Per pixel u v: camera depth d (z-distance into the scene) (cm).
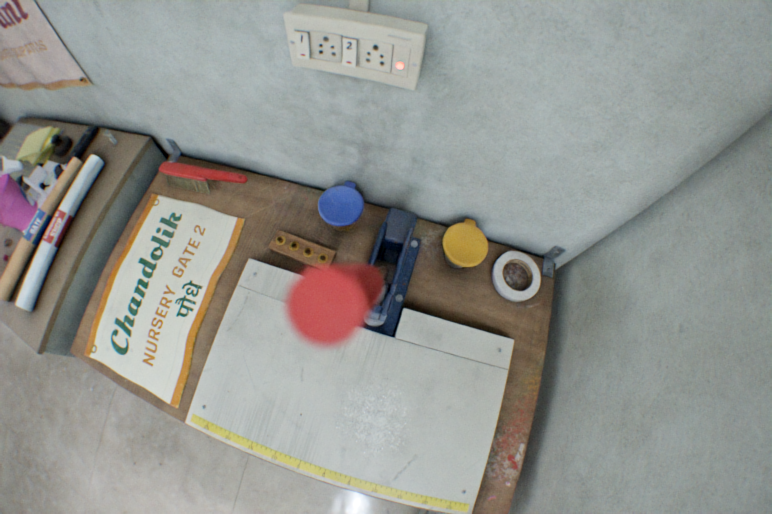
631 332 44.2
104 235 65.2
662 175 39.8
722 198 30.1
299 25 33.2
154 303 63.2
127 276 64.8
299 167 71.5
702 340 29.4
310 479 117.8
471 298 69.4
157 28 39.2
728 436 21.0
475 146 50.3
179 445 116.4
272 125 59.4
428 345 61.7
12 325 49.2
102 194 63.4
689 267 34.8
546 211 59.5
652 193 43.9
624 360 43.7
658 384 34.7
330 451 53.4
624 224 53.5
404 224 51.4
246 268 64.4
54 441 105.0
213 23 37.9
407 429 55.8
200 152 76.2
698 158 33.8
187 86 52.6
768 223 22.2
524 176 52.8
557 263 76.5
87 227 60.0
